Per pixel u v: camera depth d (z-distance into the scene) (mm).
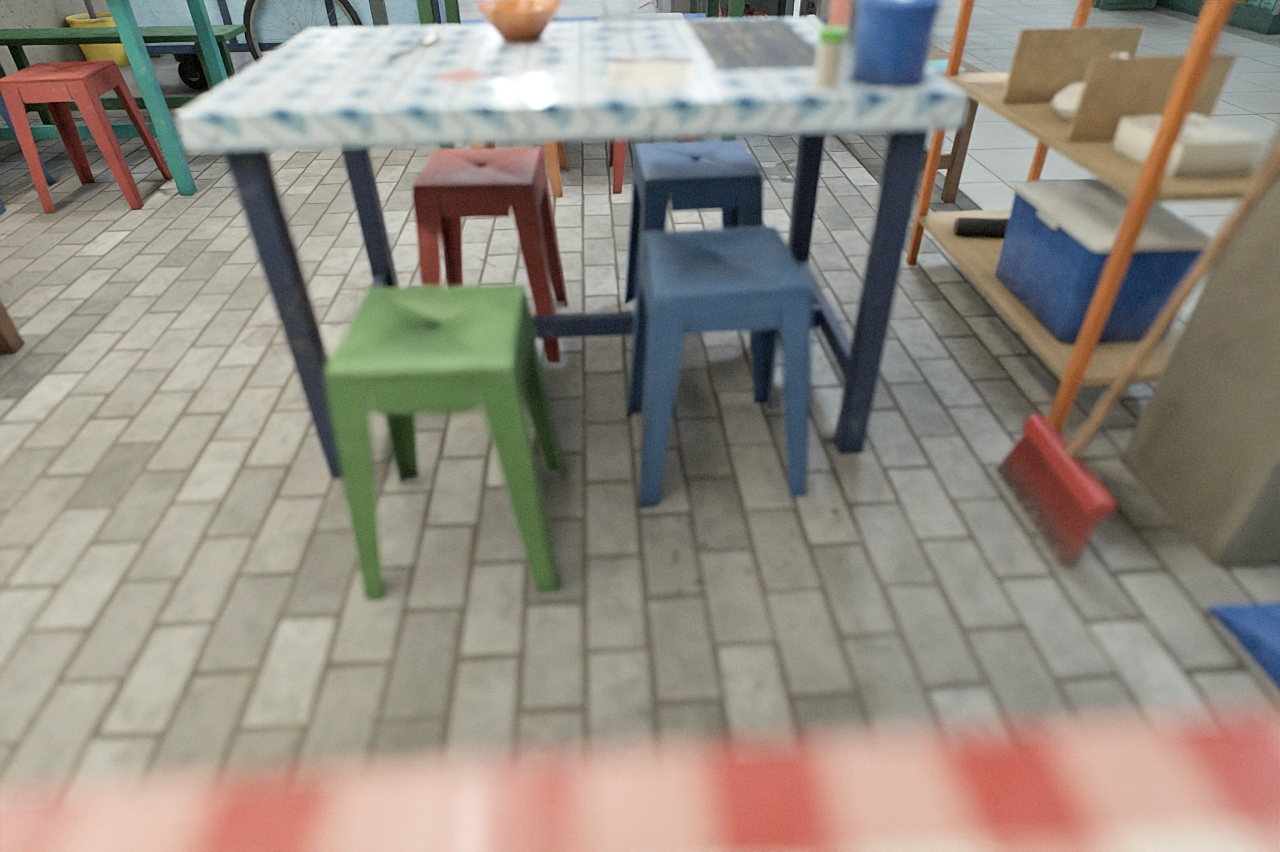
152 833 300
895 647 1259
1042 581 1367
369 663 1246
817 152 1843
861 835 297
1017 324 1789
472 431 1741
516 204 1748
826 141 3428
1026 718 1153
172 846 296
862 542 1451
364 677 1223
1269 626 1278
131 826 302
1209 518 1395
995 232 2153
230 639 1284
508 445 1187
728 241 1459
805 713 1165
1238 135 1424
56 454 1692
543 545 1300
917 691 1192
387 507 1542
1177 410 1461
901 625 1295
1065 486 1410
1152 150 1330
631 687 1204
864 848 293
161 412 1812
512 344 1163
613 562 1416
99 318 2187
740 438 1707
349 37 1600
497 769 320
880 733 1137
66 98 2642
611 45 1505
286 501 1557
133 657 1260
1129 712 1160
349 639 1282
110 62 2801
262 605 1342
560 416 1782
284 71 1355
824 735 1135
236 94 1228
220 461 1664
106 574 1406
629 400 1734
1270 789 309
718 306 1308
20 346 2053
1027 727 1141
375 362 1126
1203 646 1254
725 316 1320
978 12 6033
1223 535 1365
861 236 2589
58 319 2183
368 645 1272
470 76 1305
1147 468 1549
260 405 1831
